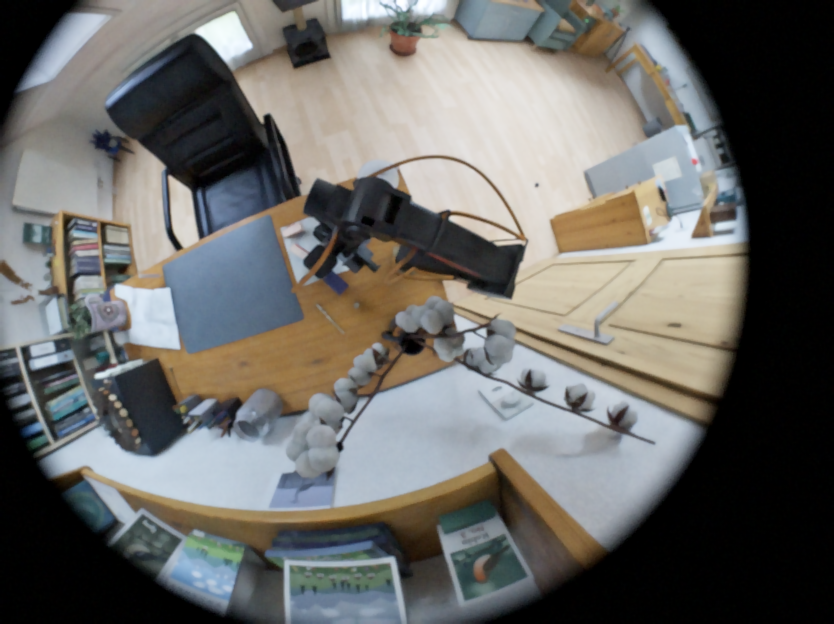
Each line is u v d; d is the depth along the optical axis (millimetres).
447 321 326
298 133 1530
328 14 1342
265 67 1573
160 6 594
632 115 1592
